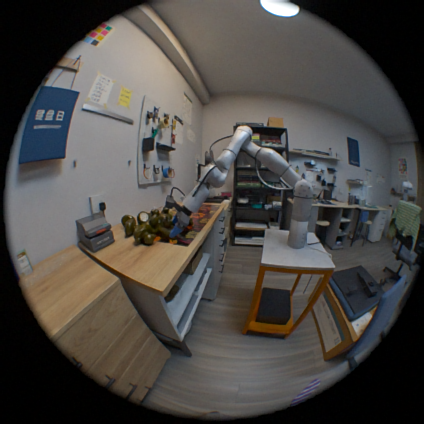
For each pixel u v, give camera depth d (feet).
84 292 0.514
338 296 1.480
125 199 2.378
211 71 4.109
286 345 1.477
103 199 1.726
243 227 6.258
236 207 6.191
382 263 2.179
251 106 6.054
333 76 2.120
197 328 2.261
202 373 1.021
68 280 0.513
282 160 1.803
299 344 1.368
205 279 2.536
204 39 1.998
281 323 1.824
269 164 1.897
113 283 0.756
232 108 6.306
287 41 1.446
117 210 2.164
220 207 3.583
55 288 0.317
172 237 1.675
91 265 0.860
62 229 0.944
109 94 1.305
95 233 1.126
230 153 1.833
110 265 0.964
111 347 0.393
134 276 0.907
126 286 1.007
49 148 0.518
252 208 5.979
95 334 0.336
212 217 2.698
